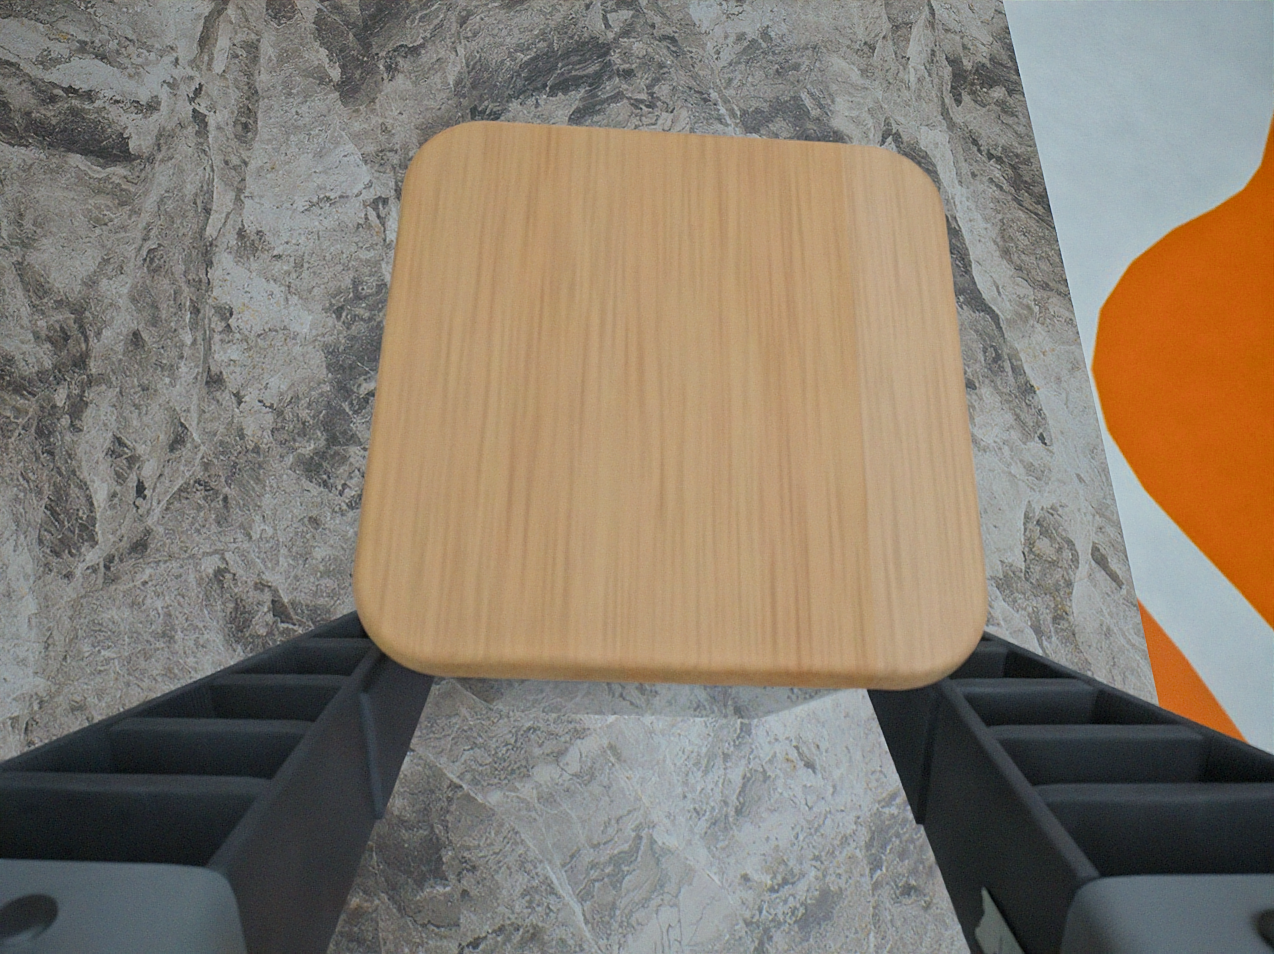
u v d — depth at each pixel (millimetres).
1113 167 453
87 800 76
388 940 346
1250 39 479
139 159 428
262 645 372
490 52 452
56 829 77
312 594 379
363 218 425
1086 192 448
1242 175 456
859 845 363
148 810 76
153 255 415
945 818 91
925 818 98
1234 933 58
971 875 83
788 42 462
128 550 380
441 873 353
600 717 371
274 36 449
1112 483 409
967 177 446
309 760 81
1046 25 474
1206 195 451
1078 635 389
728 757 370
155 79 439
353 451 395
